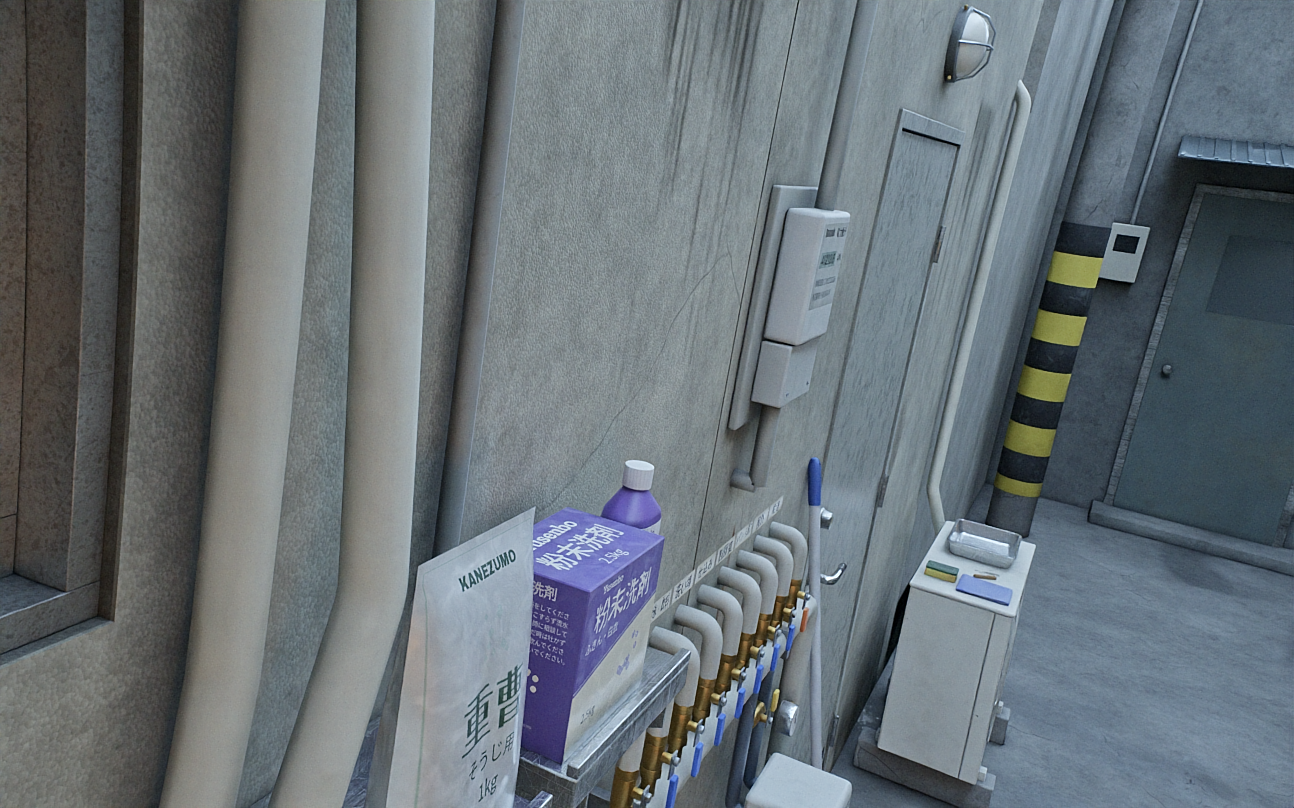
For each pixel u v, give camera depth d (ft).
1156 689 15.698
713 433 5.381
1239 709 15.572
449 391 3.029
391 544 2.321
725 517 5.942
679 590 5.465
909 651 11.640
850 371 8.127
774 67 4.897
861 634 12.005
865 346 8.421
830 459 8.229
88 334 1.982
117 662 2.183
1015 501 21.034
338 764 2.327
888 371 9.653
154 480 2.145
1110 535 22.312
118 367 2.047
